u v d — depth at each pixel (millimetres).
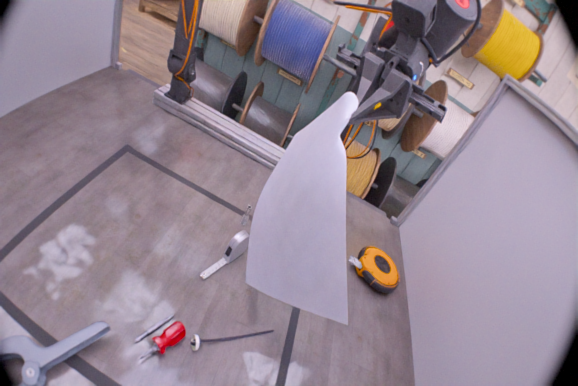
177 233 627
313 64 1323
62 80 783
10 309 386
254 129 1593
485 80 1495
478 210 648
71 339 377
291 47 1303
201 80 1543
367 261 753
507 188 580
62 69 765
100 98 826
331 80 1671
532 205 496
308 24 1280
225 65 1842
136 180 678
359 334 639
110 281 496
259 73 1815
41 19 617
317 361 556
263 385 486
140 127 813
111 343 431
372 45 678
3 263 424
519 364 389
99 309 457
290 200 413
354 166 1542
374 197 1679
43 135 643
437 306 650
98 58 894
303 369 534
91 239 532
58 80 768
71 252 498
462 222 689
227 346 508
